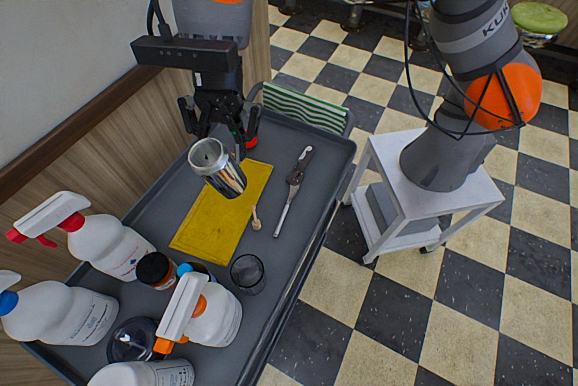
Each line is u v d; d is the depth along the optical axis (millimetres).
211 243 649
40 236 401
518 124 646
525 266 1443
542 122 1982
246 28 368
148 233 673
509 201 1645
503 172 1754
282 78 2230
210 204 703
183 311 322
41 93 499
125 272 569
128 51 616
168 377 411
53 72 503
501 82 594
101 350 545
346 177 1731
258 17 1008
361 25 2604
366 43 2487
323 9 2795
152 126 763
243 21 357
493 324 1300
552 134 1923
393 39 2521
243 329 565
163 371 404
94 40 543
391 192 991
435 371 1203
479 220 1579
